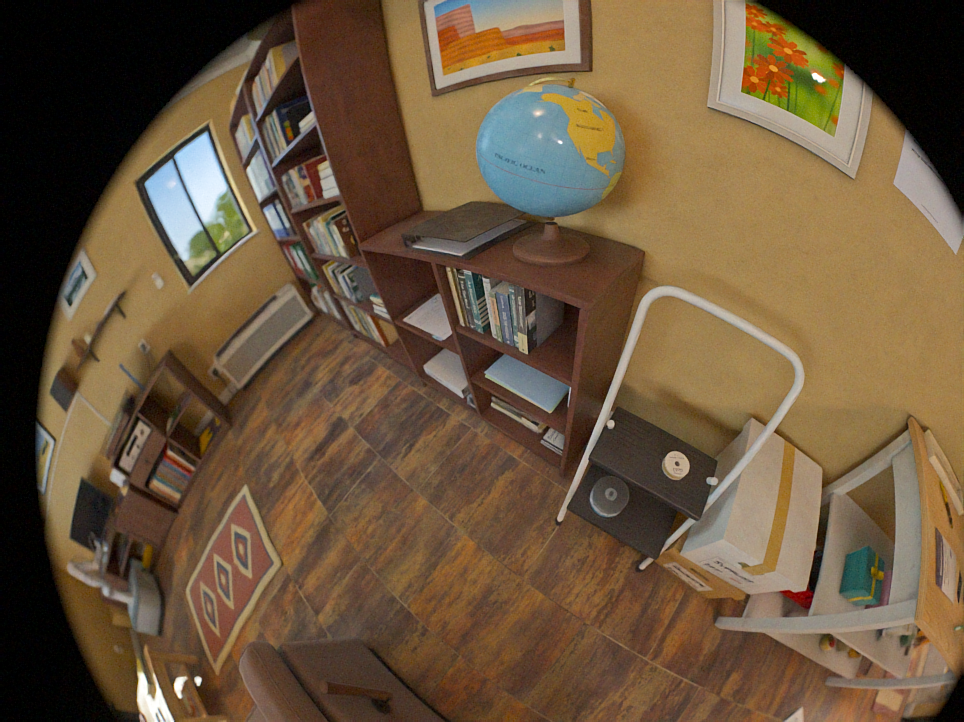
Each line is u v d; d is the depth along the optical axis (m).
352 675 0.610
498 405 1.247
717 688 0.731
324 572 1.044
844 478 0.539
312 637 0.892
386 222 0.818
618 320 0.708
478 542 1.108
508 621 0.957
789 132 0.152
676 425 1.033
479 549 1.095
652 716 0.722
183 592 0.872
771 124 0.165
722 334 0.645
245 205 0.955
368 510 1.187
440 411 1.424
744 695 0.683
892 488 0.408
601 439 0.780
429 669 0.864
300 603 0.965
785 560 0.503
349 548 1.101
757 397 0.693
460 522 1.151
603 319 0.598
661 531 0.866
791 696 0.604
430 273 1.114
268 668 0.370
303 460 1.333
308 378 1.651
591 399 0.907
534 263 0.562
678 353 0.797
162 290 0.689
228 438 1.470
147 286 0.539
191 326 1.078
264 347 1.676
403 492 1.224
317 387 1.596
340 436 1.392
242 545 1.080
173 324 0.911
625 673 0.827
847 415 0.471
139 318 0.580
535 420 1.153
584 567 1.040
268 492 1.244
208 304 1.140
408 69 0.342
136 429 0.690
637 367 0.956
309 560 1.069
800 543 0.515
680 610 0.921
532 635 0.927
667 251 0.577
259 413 1.548
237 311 1.415
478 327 0.812
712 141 0.288
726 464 0.783
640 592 0.975
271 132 0.417
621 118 0.350
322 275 1.303
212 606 0.873
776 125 0.159
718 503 0.704
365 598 0.997
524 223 0.701
